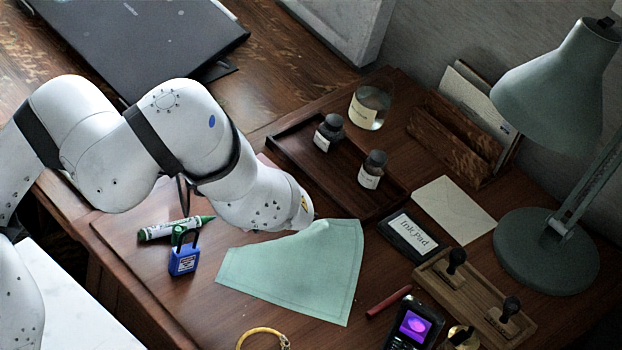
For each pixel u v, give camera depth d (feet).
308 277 5.635
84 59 6.711
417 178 6.240
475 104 6.248
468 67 6.319
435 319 5.054
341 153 6.246
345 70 7.177
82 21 6.844
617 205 6.190
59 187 6.132
